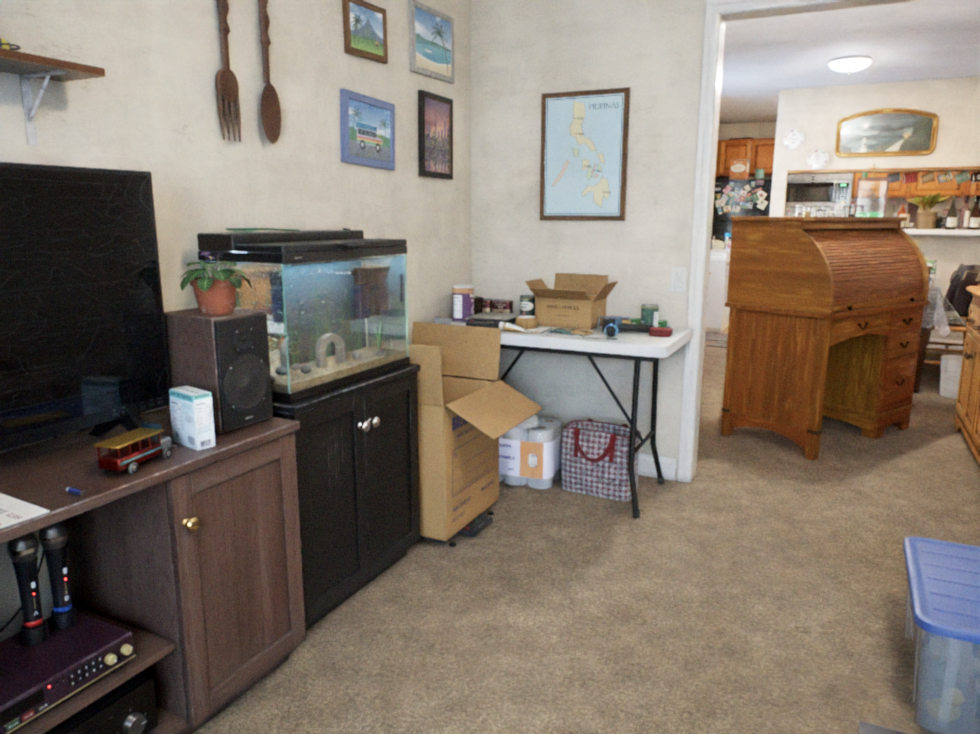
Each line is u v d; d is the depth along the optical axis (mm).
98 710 1524
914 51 5424
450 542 2779
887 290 3918
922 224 6635
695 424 3400
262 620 1885
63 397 1570
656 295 3351
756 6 2947
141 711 1612
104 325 1642
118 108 1889
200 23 2094
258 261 1960
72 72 1629
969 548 2094
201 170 2146
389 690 1924
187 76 2071
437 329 3113
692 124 3146
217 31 2151
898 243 4116
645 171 3270
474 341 3040
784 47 5309
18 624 1777
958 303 5798
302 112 2509
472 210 3679
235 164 2261
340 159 2717
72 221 1552
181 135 2071
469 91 3553
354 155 2762
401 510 2553
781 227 3731
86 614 1774
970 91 6432
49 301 1523
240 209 2297
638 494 3287
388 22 2907
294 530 1954
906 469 3624
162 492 1587
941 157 6614
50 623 1607
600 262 3438
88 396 1623
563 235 3493
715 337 7529
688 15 3074
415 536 2642
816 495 3282
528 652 2094
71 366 1580
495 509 3113
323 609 2186
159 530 1616
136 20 1911
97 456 1628
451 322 3411
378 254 2309
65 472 1526
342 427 2200
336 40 2634
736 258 3968
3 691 1378
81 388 1606
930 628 1705
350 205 2796
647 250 3331
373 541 2396
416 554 2697
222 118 2165
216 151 2189
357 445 2265
